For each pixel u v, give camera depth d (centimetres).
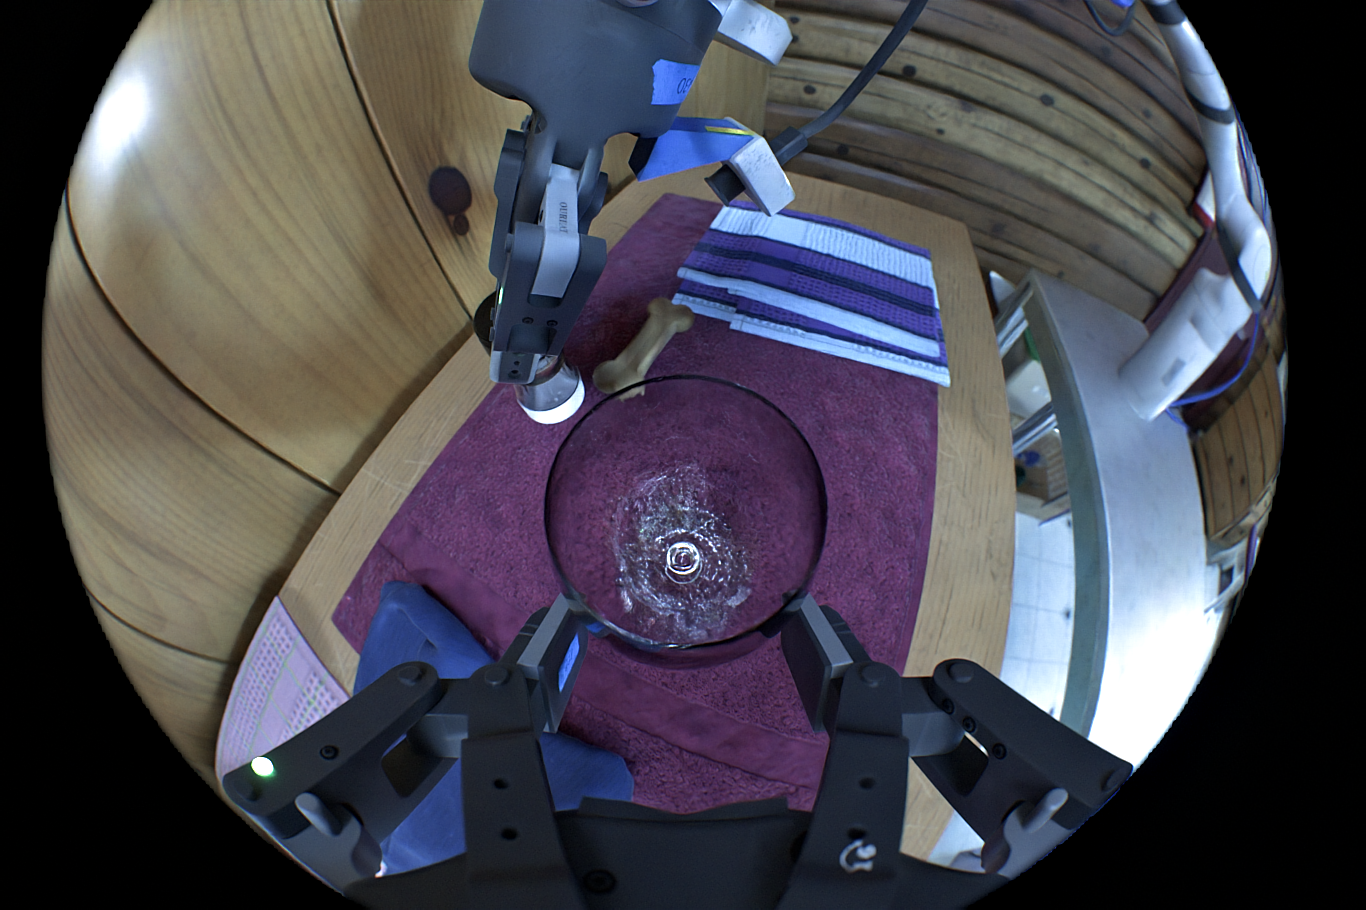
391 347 23.6
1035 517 85.1
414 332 25.3
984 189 88.1
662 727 12.4
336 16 11.0
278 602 14.2
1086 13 32.3
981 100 70.8
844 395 23.0
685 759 11.3
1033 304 41.4
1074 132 58.9
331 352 19.1
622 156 43.7
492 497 19.6
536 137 9.1
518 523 18.7
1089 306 37.3
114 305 5.3
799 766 10.6
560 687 7.0
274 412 15.9
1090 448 25.0
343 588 15.9
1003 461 19.3
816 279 28.9
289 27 8.9
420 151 20.4
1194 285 15.6
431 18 16.1
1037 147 69.3
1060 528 81.5
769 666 13.9
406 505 19.1
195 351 10.6
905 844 6.4
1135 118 41.2
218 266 11.0
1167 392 20.8
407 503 19.2
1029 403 97.7
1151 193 50.2
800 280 28.9
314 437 19.0
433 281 25.5
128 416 6.5
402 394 25.7
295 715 9.8
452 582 16.5
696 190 41.7
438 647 12.5
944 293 29.6
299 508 18.2
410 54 16.3
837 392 23.1
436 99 19.7
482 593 16.3
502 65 7.8
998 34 54.6
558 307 10.6
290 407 17.0
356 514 18.9
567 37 7.2
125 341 6.2
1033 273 41.9
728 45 13.5
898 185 102.8
